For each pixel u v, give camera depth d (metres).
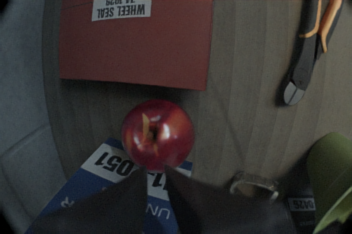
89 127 0.245
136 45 0.152
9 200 0.216
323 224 0.134
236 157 0.219
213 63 0.185
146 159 0.157
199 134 0.217
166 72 0.156
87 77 0.172
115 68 0.163
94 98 0.226
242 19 0.162
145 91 0.210
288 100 0.169
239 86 0.188
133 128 0.159
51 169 0.377
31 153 0.307
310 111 0.180
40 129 0.343
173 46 0.147
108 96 0.221
